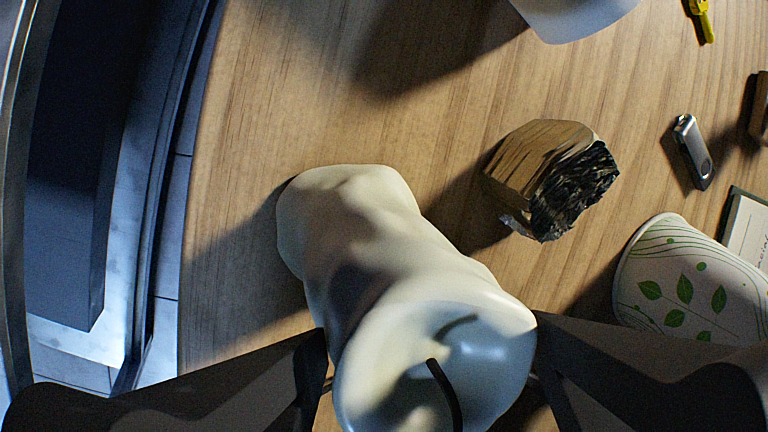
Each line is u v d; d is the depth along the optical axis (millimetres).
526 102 196
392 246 98
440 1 173
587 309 242
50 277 604
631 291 229
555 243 222
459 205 201
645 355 58
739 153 251
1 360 205
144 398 56
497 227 210
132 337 775
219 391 61
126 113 660
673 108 221
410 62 178
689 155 222
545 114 200
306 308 197
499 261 215
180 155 850
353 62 172
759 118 231
